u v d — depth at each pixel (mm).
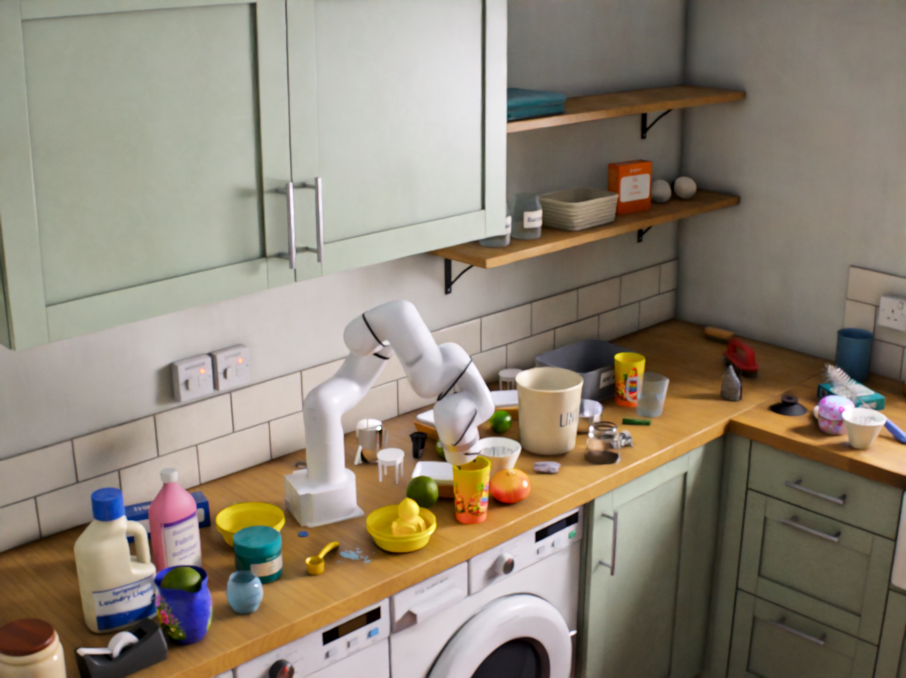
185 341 2554
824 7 3210
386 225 2487
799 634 2975
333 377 2516
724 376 3152
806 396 3172
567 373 2883
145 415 2522
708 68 3541
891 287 3245
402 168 2482
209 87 2110
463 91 2555
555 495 2613
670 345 3584
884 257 3250
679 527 3030
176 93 2065
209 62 2097
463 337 3157
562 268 3397
